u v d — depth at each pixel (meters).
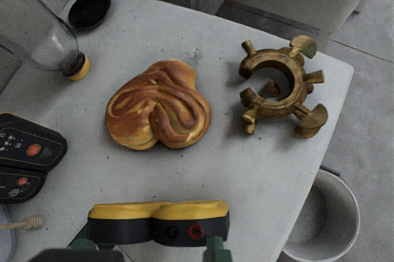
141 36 0.408
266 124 0.323
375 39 1.094
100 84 0.392
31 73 0.435
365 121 0.987
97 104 0.381
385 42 1.080
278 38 0.362
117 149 0.350
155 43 0.397
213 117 0.339
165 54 0.386
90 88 0.394
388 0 1.147
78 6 0.448
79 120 0.378
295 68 0.301
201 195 0.310
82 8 0.451
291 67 0.302
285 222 0.281
